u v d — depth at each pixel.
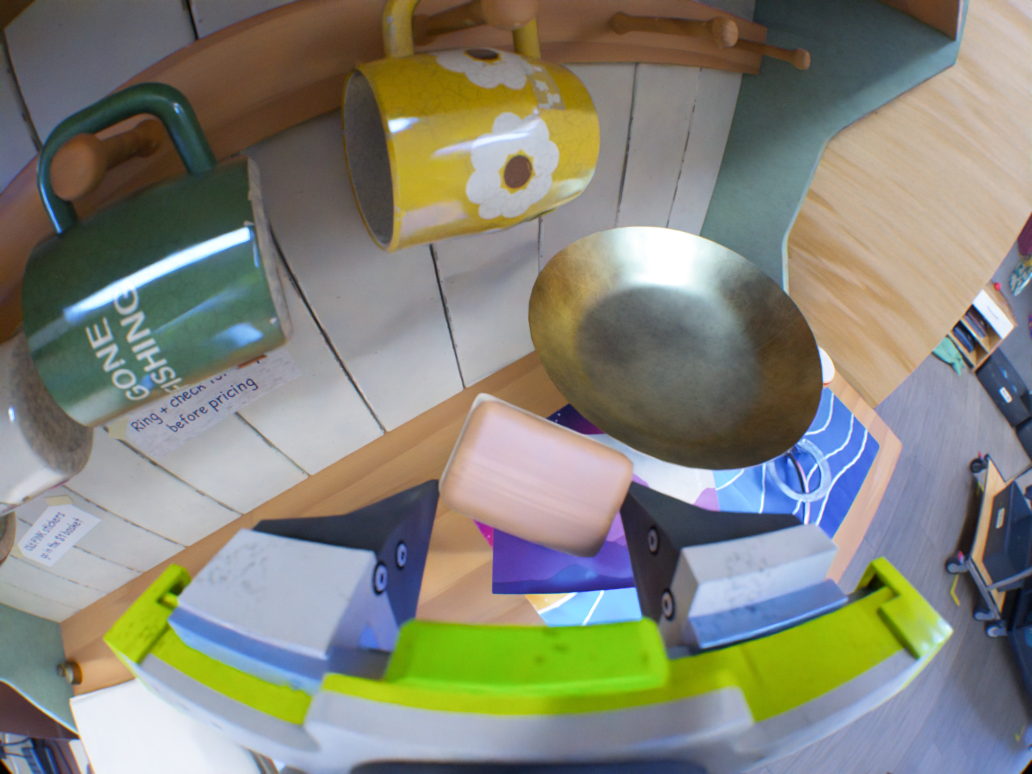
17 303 0.066
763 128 0.299
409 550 0.093
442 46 0.138
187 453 0.220
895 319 0.304
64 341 0.056
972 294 0.192
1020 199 0.094
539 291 0.233
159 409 0.183
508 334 0.372
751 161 0.337
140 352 0.077
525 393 0.392
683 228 0.426
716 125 0.316
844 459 0.322
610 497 0.106
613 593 0.274
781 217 0.343
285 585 0.057
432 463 0.349
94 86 0.054
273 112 0.118
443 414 0.380
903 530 0.929
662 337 0.261
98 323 0.064
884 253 0.286
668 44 0.195
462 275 0.284
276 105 0.116
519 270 0.317
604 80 0.217
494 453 0.105
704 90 0.269
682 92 0.260
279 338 0.117
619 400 0.224
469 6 0.089
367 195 0.160
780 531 0.068
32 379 0.065
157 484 0.213
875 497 0.290
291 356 0.237
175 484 0.227
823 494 0.303
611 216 0.334
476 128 0.105
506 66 0.106
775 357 0.224
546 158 0.124
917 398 1.290
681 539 0.075
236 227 0.087
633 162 0.297
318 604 0.054
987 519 0.691
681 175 0.347
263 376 0.230
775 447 0.167
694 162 0.343
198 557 0.277
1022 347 0.992
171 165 0.101
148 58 0.067
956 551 0.783
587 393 0.216
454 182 0.113
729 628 0.055
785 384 0.206
